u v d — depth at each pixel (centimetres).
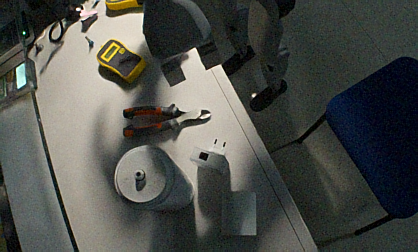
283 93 153.5
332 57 155.0
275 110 151.8
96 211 68.8
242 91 156.9
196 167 68.3
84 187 70.8
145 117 73.3
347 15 160.3
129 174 49.1
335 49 155.9
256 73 158.5
